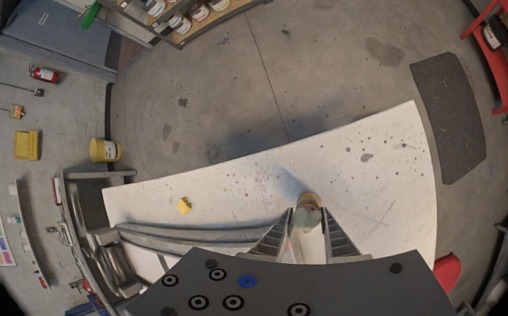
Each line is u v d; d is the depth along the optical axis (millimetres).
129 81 1857
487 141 472
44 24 769
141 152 1569
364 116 918
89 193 1330
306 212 124
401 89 840
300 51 1110
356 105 943
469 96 589
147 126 1571
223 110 1258
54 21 925
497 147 397
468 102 593
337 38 1026
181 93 1440
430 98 745
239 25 1323
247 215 198
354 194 159
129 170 1636
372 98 910
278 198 188
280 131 1092
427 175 128
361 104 932
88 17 726
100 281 826
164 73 1577
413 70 806
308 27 1109
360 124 167
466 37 578
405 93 827
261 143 1125
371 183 154
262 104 1158
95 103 1765
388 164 150
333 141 176
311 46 1086
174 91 1478
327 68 1032
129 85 1841
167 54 1611
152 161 1485
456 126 638
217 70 1329
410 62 821
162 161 1431
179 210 237
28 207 480
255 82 1197
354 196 159
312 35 1092
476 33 423
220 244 158
